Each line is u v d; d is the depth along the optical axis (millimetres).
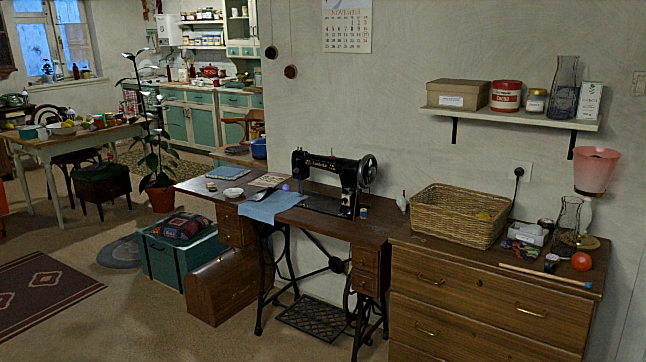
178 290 2693
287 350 2238
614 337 1719
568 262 1461
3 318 2508
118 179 3792
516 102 1562
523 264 1457
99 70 5939
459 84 1606
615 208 1590
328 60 2099
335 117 2170
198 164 5196
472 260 1490
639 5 1386
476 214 1703
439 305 1616
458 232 1575
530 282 1395
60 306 2611
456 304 1574
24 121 5220
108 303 2641
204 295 2376
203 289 2365
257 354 2214
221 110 5167
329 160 1928
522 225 1659
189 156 5531
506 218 1650
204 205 4039
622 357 1710
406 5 1812
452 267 1540
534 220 1768
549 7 1528
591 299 1304
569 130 1604
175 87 5405
